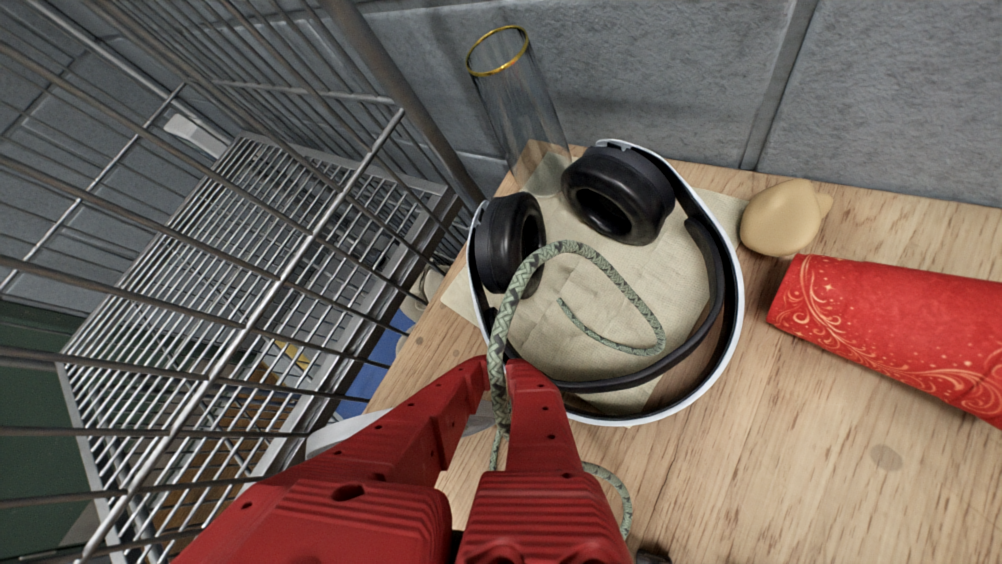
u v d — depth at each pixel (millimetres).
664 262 286
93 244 1203
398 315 1322
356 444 74
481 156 521
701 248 256
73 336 691
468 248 269
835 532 191
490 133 448
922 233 231
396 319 1317
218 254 267
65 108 1059
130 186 1225
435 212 455
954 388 166
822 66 206
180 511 1545
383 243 1767
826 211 242
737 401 231
